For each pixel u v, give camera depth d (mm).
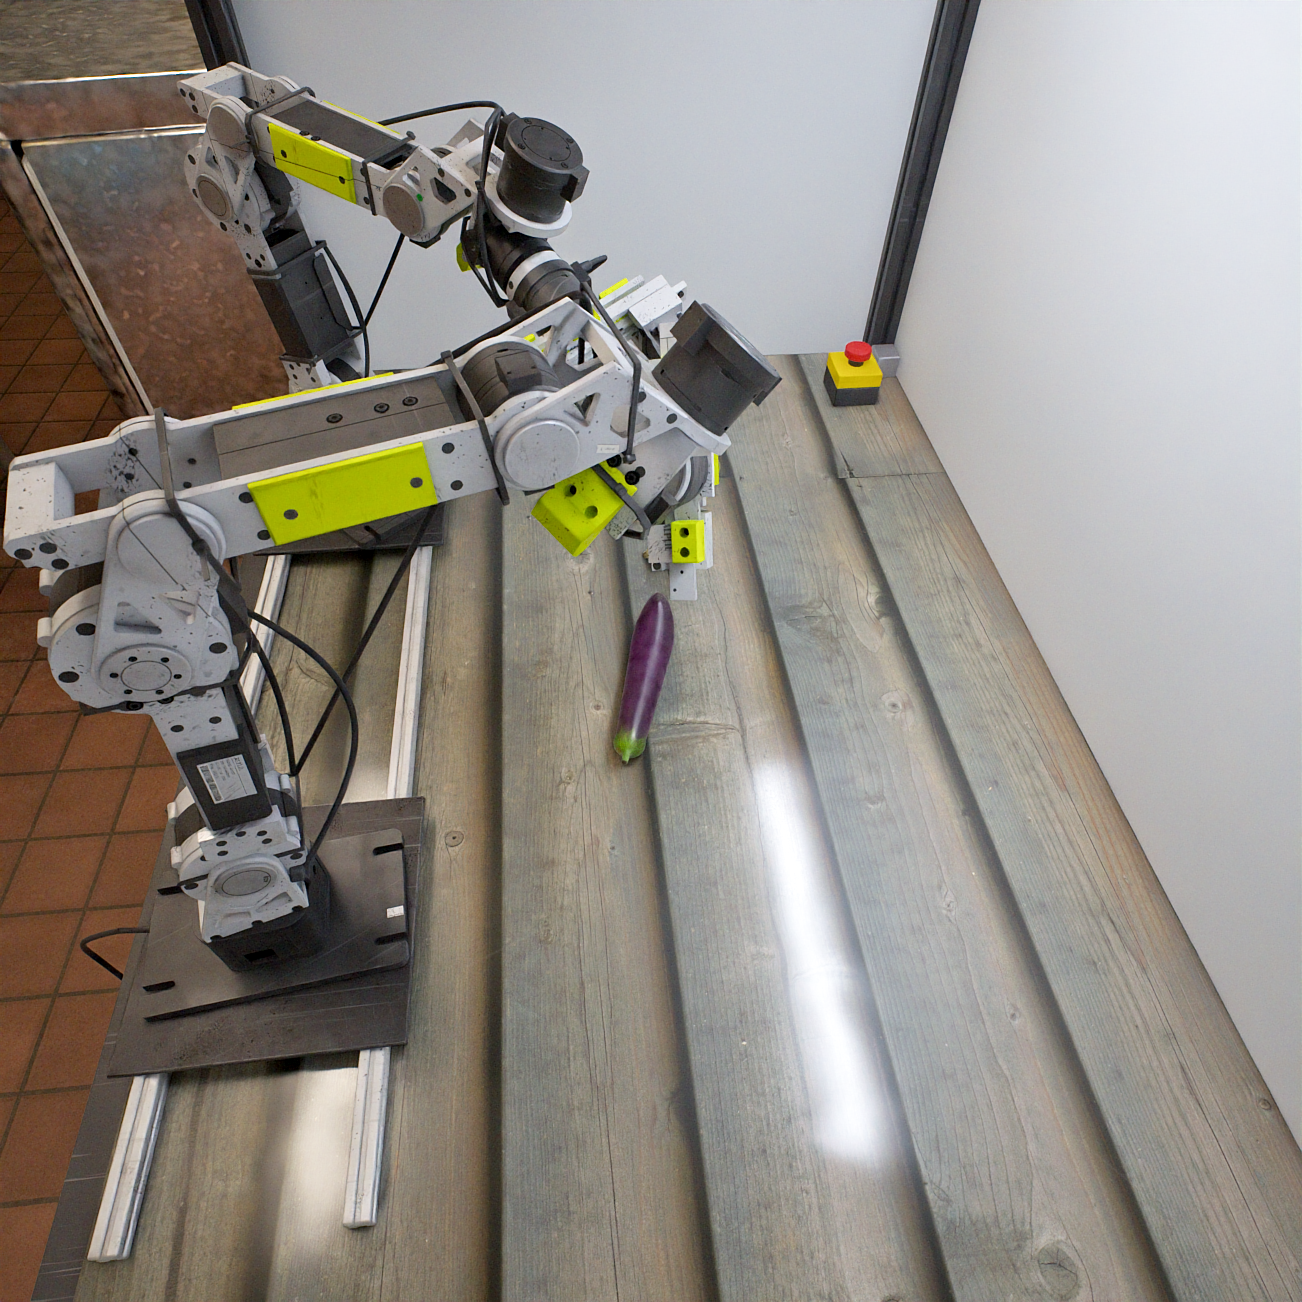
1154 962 768
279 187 822
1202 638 739
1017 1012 735
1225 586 709
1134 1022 733
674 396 489
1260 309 654
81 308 1770
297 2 984
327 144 730
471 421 434
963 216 1114
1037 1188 651
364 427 432
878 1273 613
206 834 564
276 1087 679
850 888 805
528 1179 644
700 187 1193
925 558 1102
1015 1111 685
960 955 766
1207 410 715
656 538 638
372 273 1227
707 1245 621
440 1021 716
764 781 878
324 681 943
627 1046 708
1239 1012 727
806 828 844
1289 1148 674
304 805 843
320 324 925
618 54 1061
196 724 495
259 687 926
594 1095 683
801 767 890
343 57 1029
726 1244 622
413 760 873
